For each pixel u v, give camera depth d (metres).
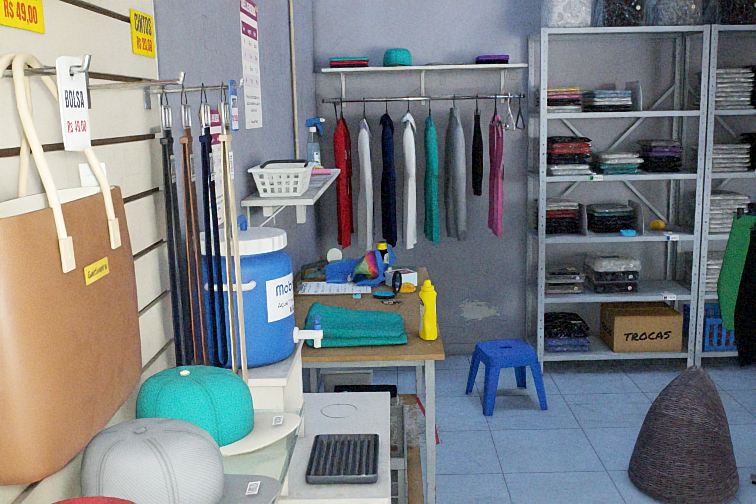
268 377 1.559
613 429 3.660
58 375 0.684
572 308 4.788
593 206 4.499
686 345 4.526
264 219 2.684
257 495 1.017
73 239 0.730
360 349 2.366
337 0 4.457
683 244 4.702
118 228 0.838
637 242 4.703
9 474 0.656
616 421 3.752
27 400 0.649
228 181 1.366
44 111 0.956
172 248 1.413
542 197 4.227
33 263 0.655
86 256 0.755
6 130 0.860
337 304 2.909
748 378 4.279
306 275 3.463
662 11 4.074
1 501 0.828
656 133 4.577
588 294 4.400
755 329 2.650
